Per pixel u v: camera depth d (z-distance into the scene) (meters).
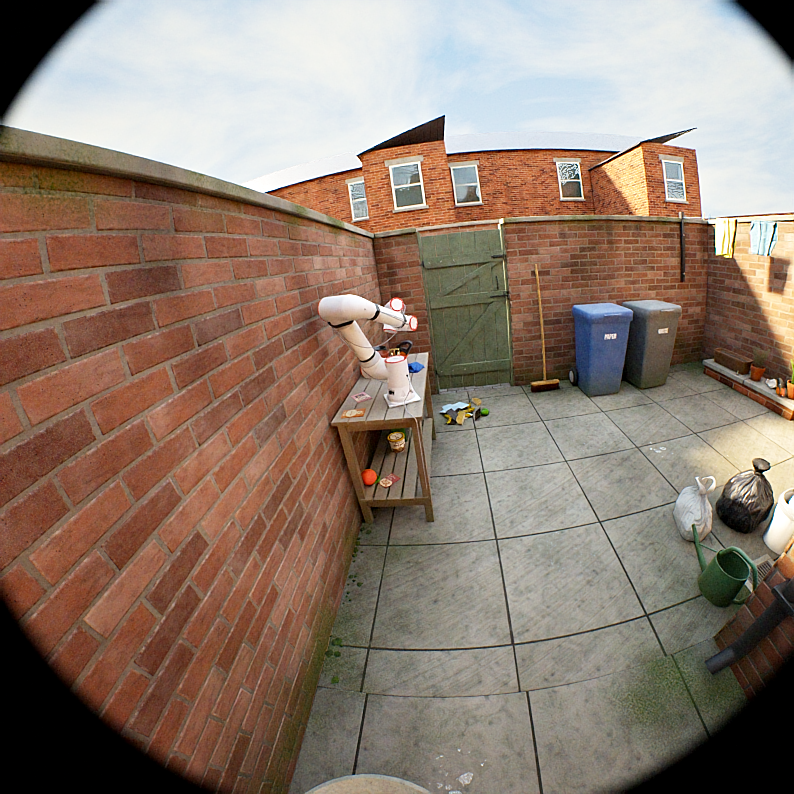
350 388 1.905
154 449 0.503
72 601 0.235
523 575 1.245
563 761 0.457
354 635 1.042
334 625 1.091
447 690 0.781
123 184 0.423
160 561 0.438
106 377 0.408
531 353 3.242
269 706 0.550
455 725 0.647
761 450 1.449
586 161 9.321
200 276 0.694
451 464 2.222
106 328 0.413
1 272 0.211
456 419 2.792
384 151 6.922
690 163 6.120
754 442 1.548
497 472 2.049
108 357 0.416
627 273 2.882
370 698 0.767
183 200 0.610
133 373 0.473
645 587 0.983
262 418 0.940
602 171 8.592
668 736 0.408
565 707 0.629
